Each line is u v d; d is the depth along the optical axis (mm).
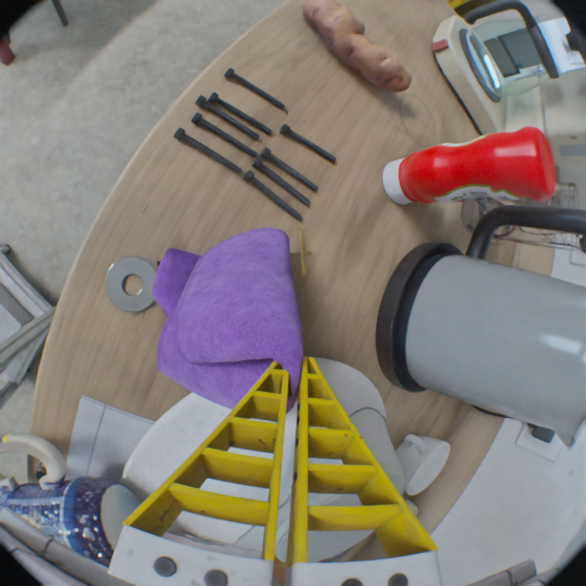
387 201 251
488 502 290
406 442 310
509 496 268
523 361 150
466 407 407
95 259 146
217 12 820
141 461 148
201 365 129
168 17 730
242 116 172
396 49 233
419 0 245
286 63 181
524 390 149
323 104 203
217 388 123
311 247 219
